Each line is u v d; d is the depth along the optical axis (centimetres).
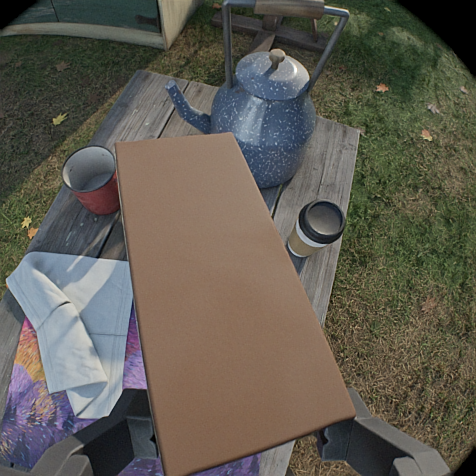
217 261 8.1
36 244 45.8
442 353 96.5
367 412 8.0
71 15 128.0
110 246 46.1
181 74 133.1
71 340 39.1
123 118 54.6
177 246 8.2
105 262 45.0
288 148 41.4
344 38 149.3
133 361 40.5
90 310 42.3
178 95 39.9
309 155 53.1
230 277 7.8
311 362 6.9
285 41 143.9
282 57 34.1
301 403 6.4
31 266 41.7
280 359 6.9
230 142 10.8
